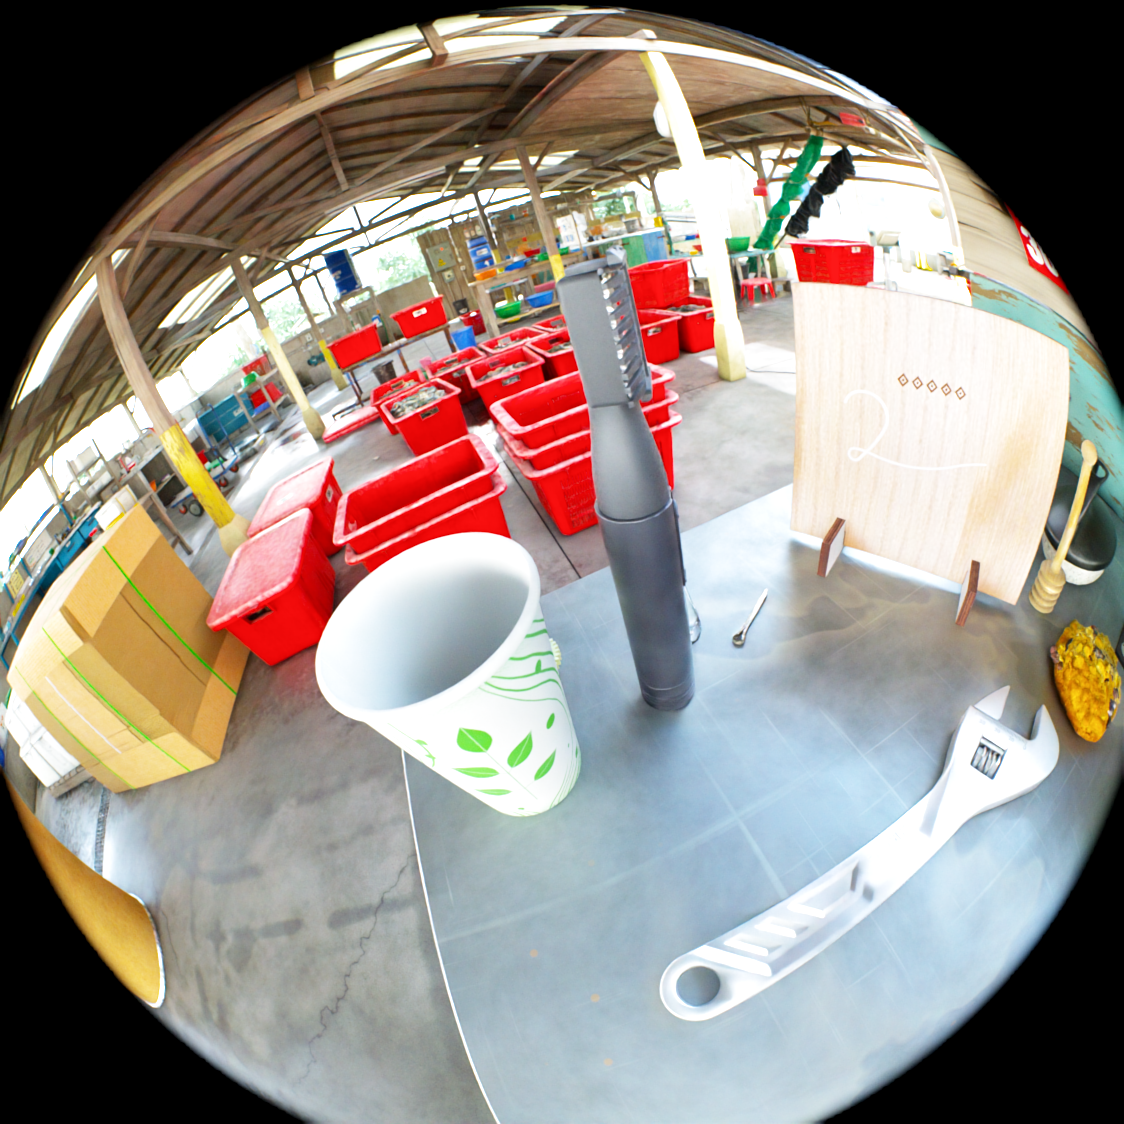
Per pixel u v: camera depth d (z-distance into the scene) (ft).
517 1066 0.374
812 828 0.512
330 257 21.706
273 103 4.535
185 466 5.851
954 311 0.433
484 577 0.585
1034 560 0.653
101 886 2.420
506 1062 0.380
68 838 3.891
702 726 0.673
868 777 0.532
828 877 0.440
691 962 0.418
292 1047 2.008
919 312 0.478
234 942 2.802
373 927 2.865
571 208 19.096
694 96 7.926
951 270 5.051
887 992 0.315
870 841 0.450
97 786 4.715
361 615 0.543
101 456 12.663
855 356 0.600
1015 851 0.353
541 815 0.638
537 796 0.593
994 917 0.304
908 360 0.538
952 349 0.472
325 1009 2.338
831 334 0.605
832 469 0.752
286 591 4.859
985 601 0.645
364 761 4.094
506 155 13.569
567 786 0.639
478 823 0.651
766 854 0.509
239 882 3.298
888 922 0.385
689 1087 0.310
